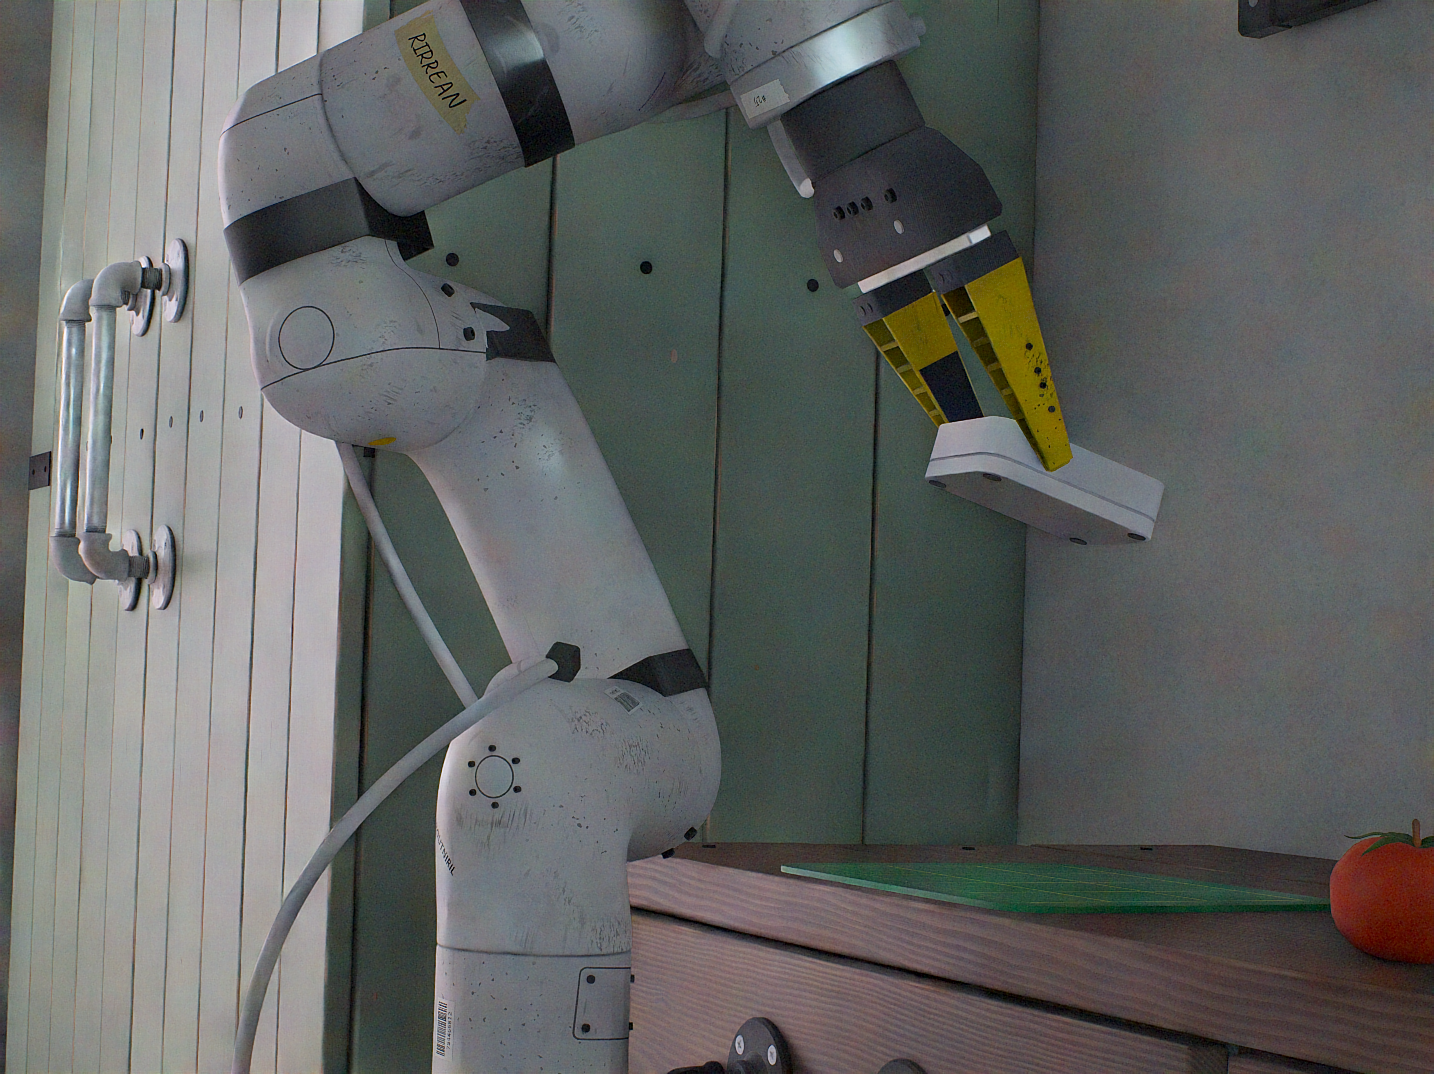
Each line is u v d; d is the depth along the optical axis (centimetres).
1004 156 191.8
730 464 182.4
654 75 115.6
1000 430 111.4
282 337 115.5
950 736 188.6
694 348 181.5
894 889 123.8
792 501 184.2
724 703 181.6
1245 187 170.5
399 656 172.4
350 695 171.1
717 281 182.4
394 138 115.0
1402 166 156.8
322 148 115.8
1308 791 161.7
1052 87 191.9
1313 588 162.3
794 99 110.0
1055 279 190.2
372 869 171.2
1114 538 115.9
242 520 192.3
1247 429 169.1
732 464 182.4
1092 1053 104.9
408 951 172.0
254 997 104.0
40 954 247.8
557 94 112.6
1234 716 168.8
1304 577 163.2
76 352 219.6
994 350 109.1
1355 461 159.3
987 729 189.8
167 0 221.7
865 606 186.2
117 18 238.6
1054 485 111.9
